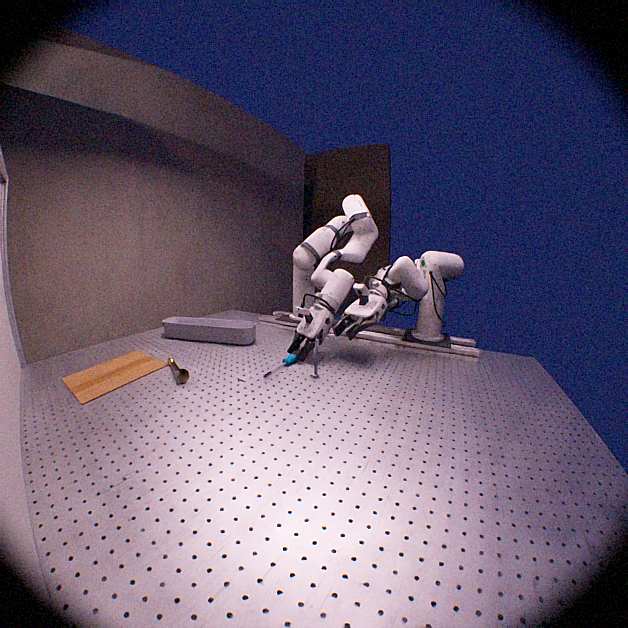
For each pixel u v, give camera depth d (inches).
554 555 4.45
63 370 20.26
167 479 10.82
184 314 80.62
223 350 31.73
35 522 4.83
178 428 15.60
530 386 20.27
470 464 12.02
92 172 42.30
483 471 11.16
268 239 116.42
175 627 3.47
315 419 18.25
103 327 54.29
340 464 13.48
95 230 47.87
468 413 17.59
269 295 123.81
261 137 97.04
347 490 11.40
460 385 22.71
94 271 49.93
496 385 21.64
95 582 3.90
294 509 10.12
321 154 161.17
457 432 15.43
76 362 22.88
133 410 16.59
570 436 11.44
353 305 28.93
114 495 8.54
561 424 13.12
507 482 9.73
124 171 50.57
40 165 29.35
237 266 101.07
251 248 106.93
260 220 108.90
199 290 85.29
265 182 106.67
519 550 5.49
